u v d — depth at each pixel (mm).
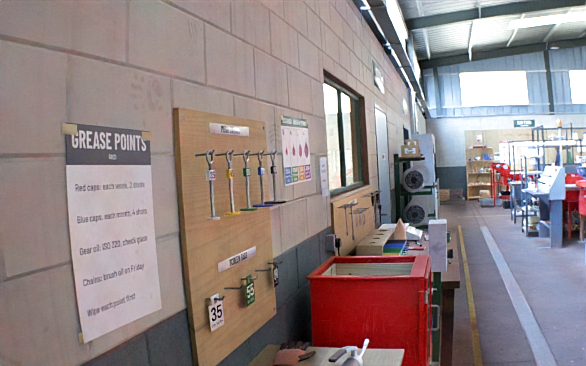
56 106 851
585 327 3857
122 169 1052
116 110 1037
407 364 1959
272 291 1877
